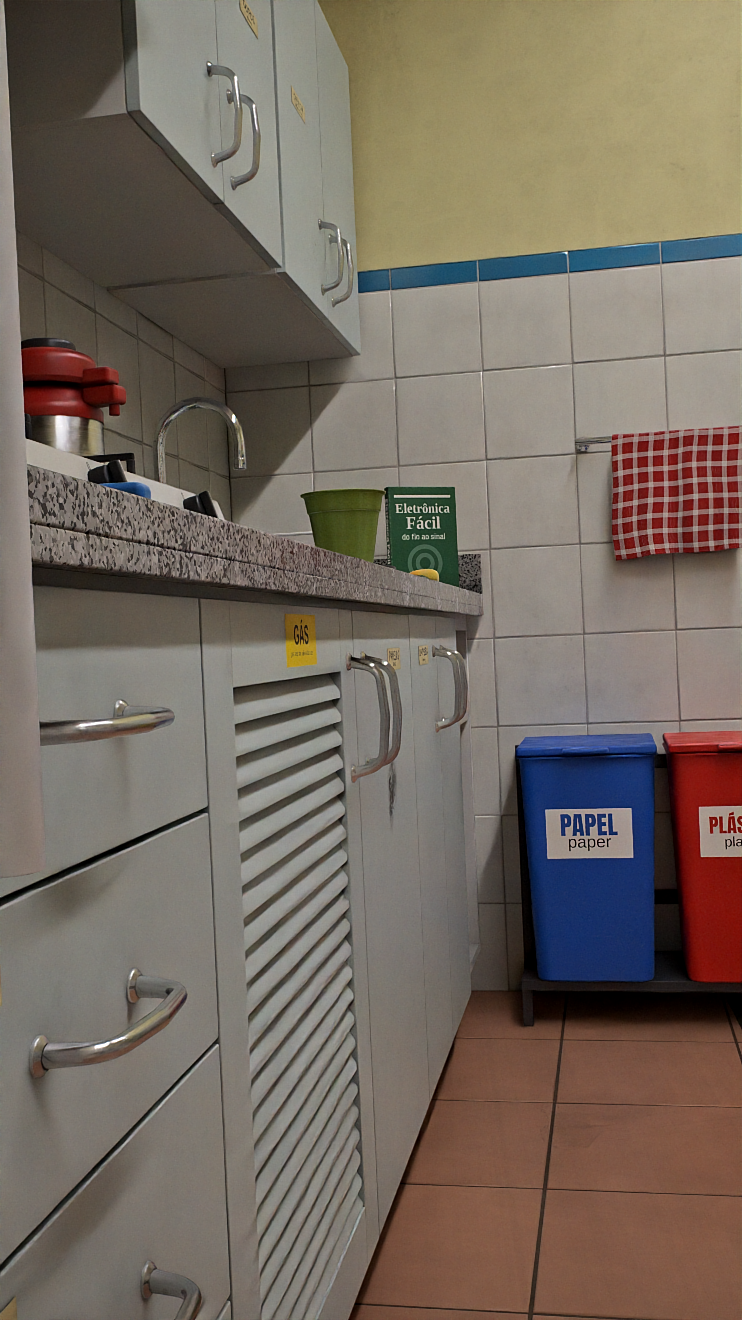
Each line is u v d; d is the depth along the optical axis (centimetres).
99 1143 70.1
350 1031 139.0
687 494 265.6
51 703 66.3
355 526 167.6
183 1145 83.2
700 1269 156.3
